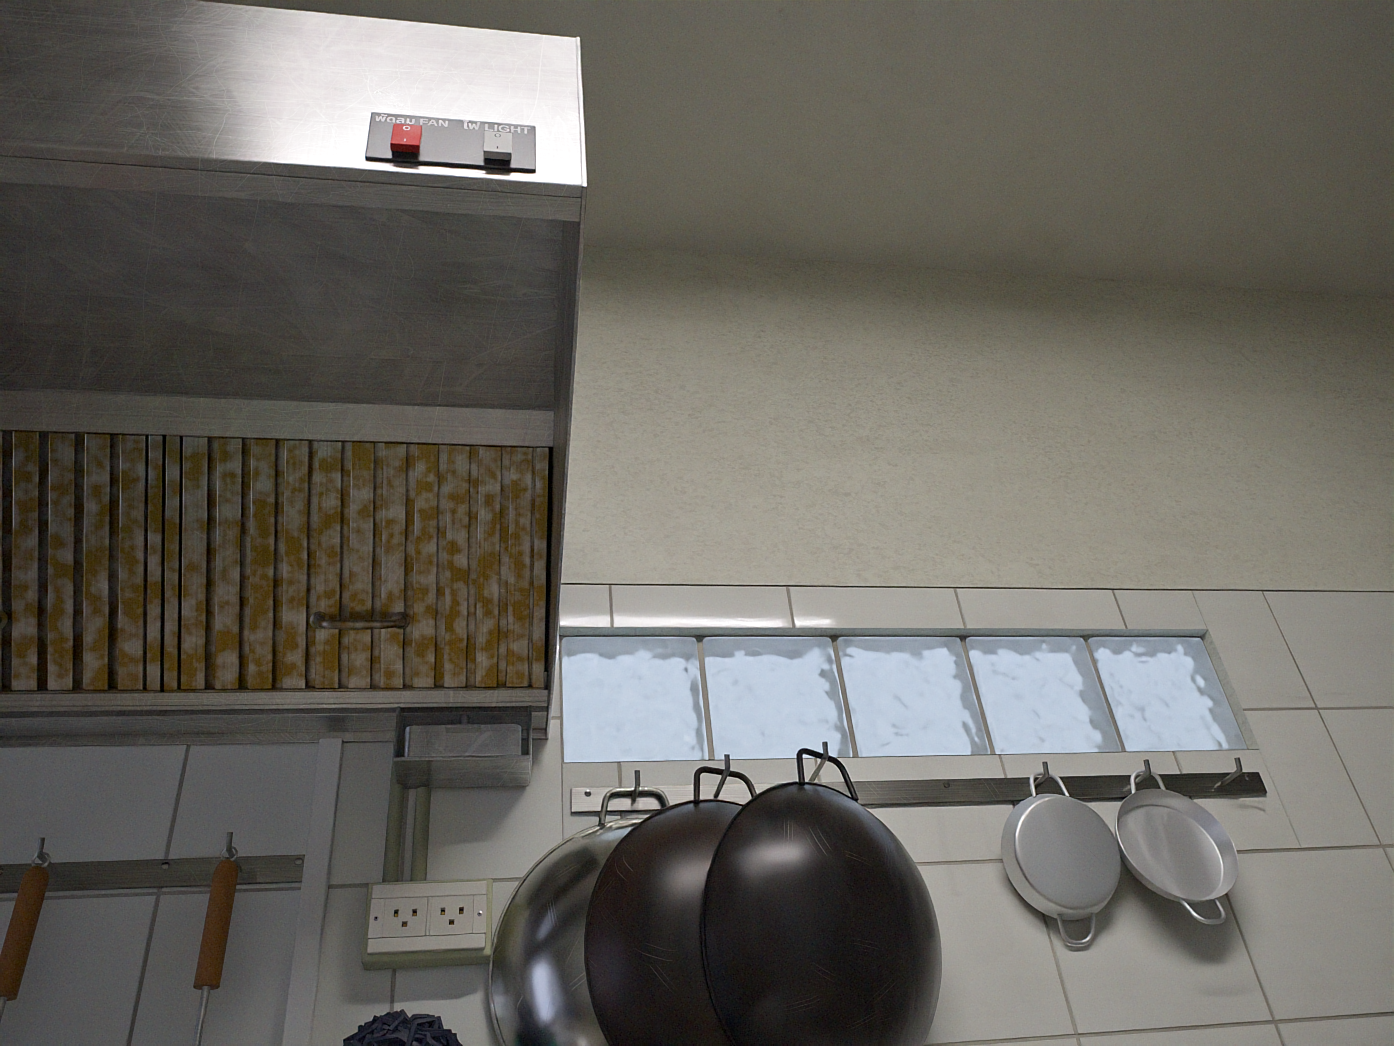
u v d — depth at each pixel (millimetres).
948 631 1516
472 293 1192
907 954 1087
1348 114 1795
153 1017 1076
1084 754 1422
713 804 1211
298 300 1179
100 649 1188
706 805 1203
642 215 1834
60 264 1112
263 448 1210
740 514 1572
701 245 1898
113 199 1056
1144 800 1364
